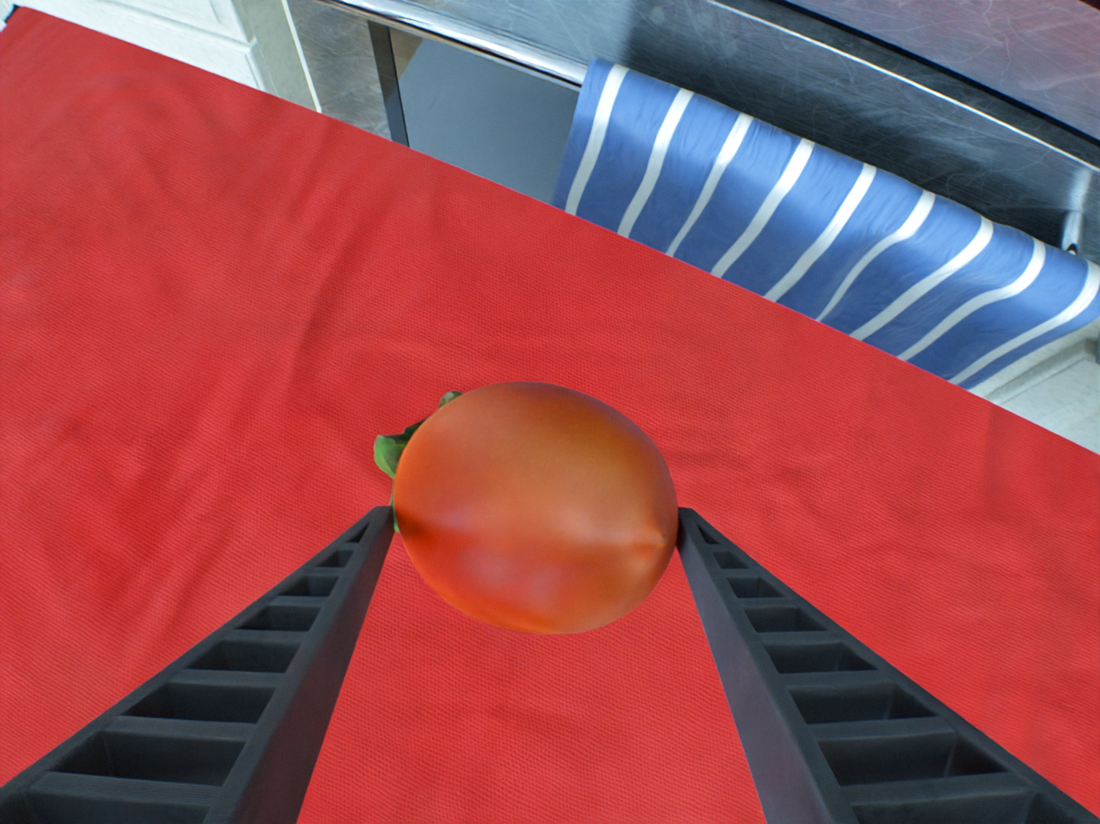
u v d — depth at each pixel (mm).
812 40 493
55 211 490
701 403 475
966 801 80
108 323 469
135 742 89
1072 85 432
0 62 525
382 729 409
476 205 507
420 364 472
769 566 447
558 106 1045
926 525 460
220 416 455
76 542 428
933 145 528
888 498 463
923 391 486
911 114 512
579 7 548
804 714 104
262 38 886
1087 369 721
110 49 532
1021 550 458
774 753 97
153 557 429
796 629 126
